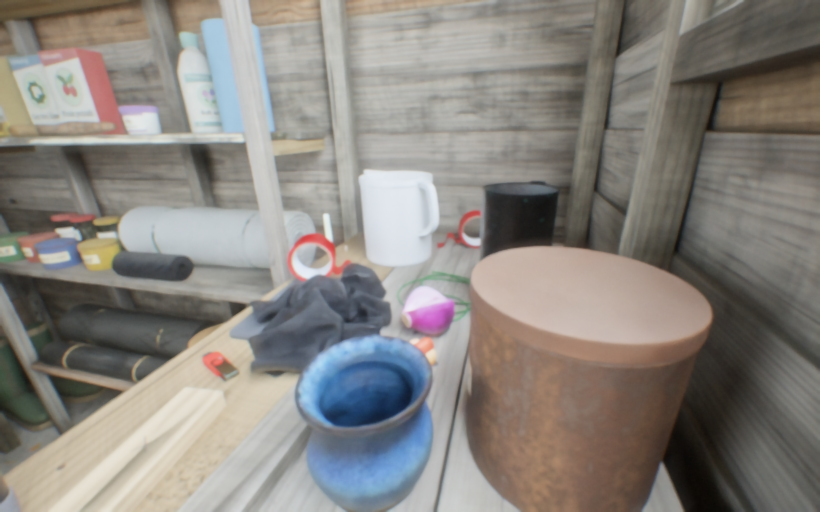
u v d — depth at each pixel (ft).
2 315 3.794
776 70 0.878
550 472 0.764
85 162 4.060
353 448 0.742
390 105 2.922
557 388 0.686
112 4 3.069
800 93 0.804
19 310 5.161
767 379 0.825
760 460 0.844
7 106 3.350
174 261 2.939
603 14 2.220
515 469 0.820
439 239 2.962
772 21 0.686
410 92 2.837
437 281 2.149
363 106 2.983
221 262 3.101
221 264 3.175
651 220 1.291
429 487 0.915
